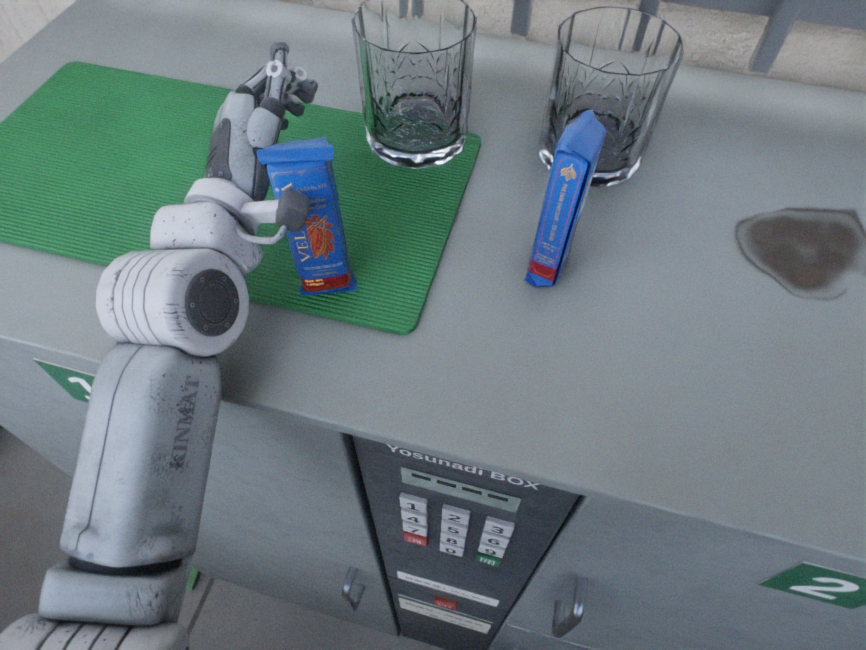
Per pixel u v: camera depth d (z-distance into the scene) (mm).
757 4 483
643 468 340
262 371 373
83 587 282
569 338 390
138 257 319
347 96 533
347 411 358
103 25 594
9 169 468
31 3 731
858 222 450
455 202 453
